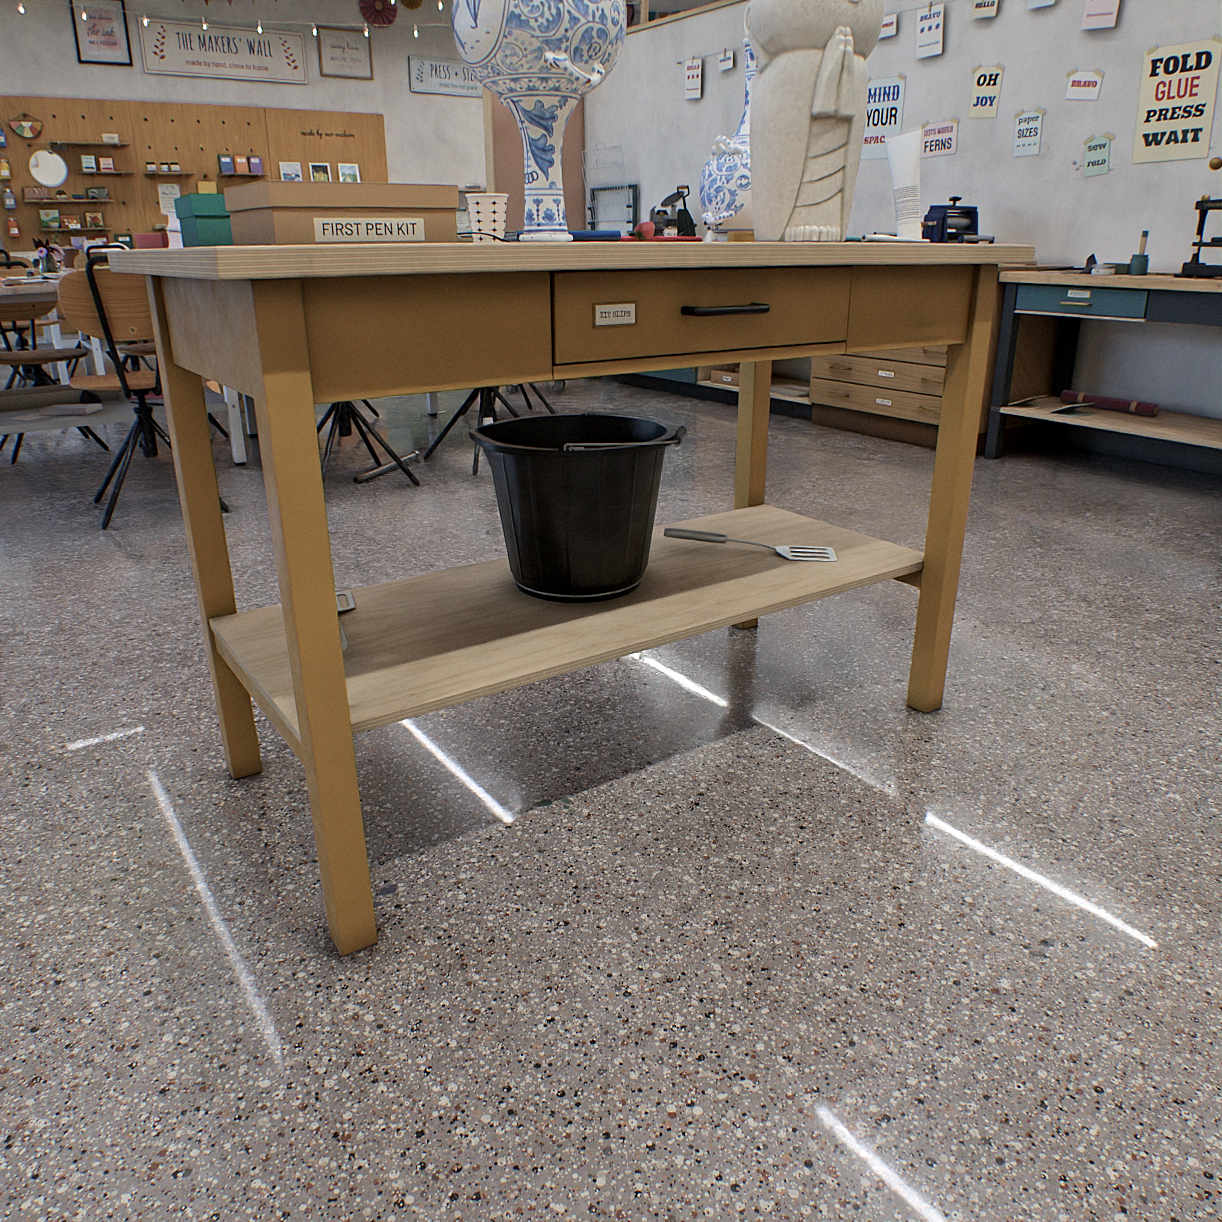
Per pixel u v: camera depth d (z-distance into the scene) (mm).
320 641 1069
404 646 1404
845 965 1197
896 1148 948
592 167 6509
